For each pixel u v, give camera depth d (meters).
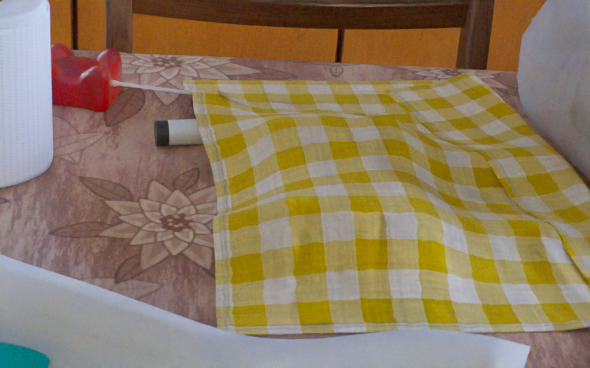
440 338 0.505
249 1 1.130
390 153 0.744
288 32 1.763
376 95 0.910
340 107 0.881
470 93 0.916
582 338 0.634
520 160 0.794
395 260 0.655
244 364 0.537
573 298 0.668
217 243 0.663
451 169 0.776
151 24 1.732
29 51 0.692
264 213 0.670
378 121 0.782
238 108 0.835
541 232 0.708
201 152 0.797
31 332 0.576
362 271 0.650
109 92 0.840
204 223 0.711
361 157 0.738
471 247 0.682
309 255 0.653
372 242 0.657
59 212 0.707
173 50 1.760
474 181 0.773
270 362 0.534
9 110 0.700
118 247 0.677
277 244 0.657
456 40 1.801
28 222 0.693
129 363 0.561
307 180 0.715
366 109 0.884
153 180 0.755
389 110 0.886
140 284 0.644
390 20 1.146
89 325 0.574
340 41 1.803
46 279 0.586
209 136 0.783
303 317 0.627
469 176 0.776
